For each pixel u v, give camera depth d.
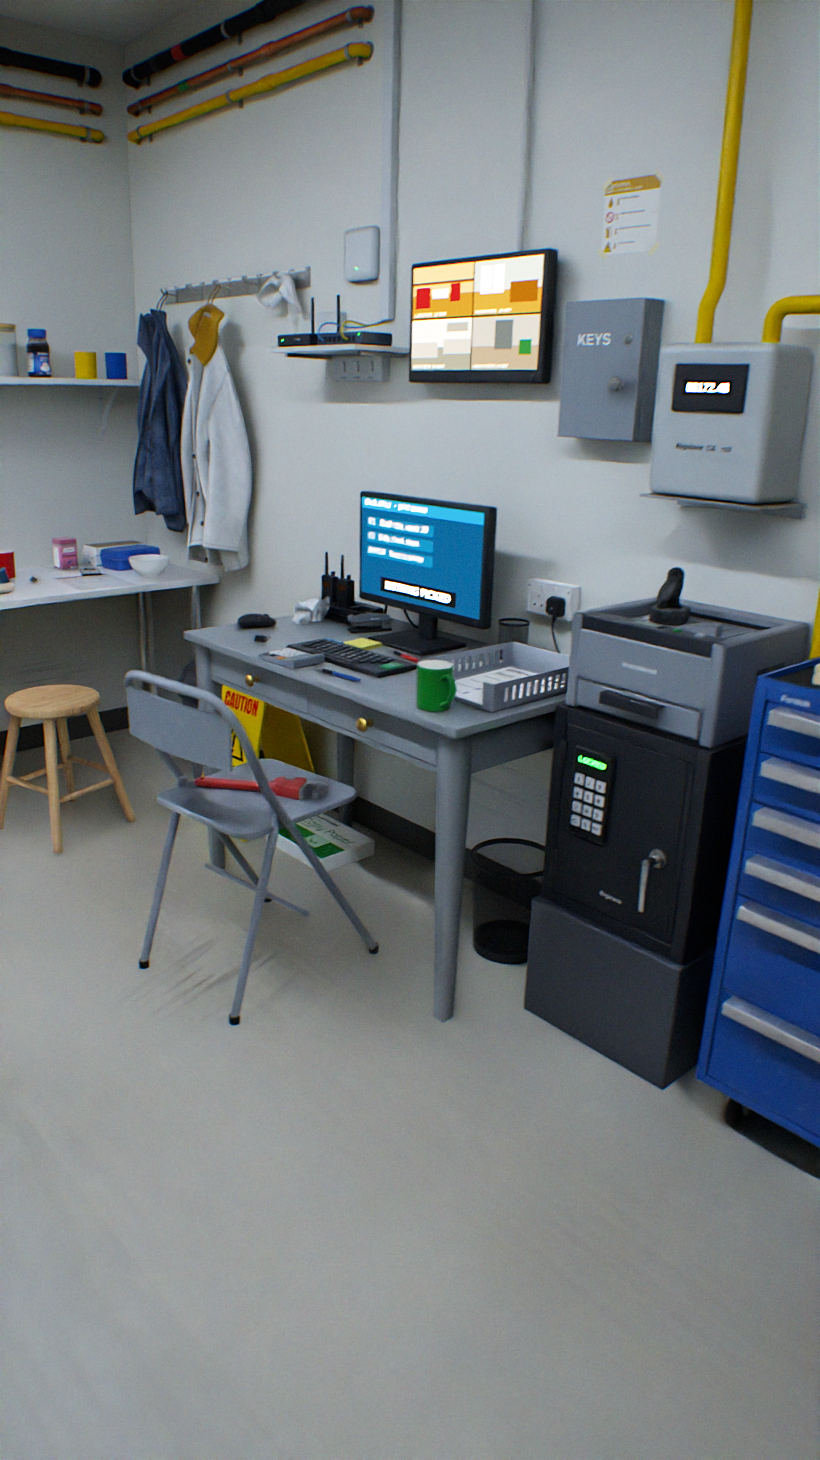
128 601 4.062
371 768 3.219
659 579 2.248
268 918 2.710
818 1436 1.339
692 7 1.892
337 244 2.818
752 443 1.830
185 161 3.298
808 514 1.952
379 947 2.582
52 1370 1.411
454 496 2.681
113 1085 2.029
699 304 1.924
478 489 2.609
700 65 1.908
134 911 2.724
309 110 2.786
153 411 3.510
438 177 2.481
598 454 2.300
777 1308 1.546
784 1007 1.722
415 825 3.099
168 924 2.662
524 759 2.691
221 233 3.228
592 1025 2.172
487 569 2.413
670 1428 1.352
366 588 2.768
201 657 2.743
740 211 1.918
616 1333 1.501
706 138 1.935
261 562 3.450
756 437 1.822
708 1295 1.570
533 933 2.254
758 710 1.643
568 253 2.241
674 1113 1.992
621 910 2.069
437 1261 1.628
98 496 3.852
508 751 2.179
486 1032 2.242
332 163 2.761
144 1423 1.340
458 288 2.423
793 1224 1.714
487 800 2.836
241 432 3.241
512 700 2.125
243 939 2.601
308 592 3.278
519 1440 1.334
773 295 1.907
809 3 1.728
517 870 2.802
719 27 1.862
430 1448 1.320
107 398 3.769
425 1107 1.995
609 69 2.058
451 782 2.061
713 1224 1.714
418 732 2.129
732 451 1.864
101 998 2.324
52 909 2.719
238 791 2.387
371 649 2.596
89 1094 1.999
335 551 3.123
